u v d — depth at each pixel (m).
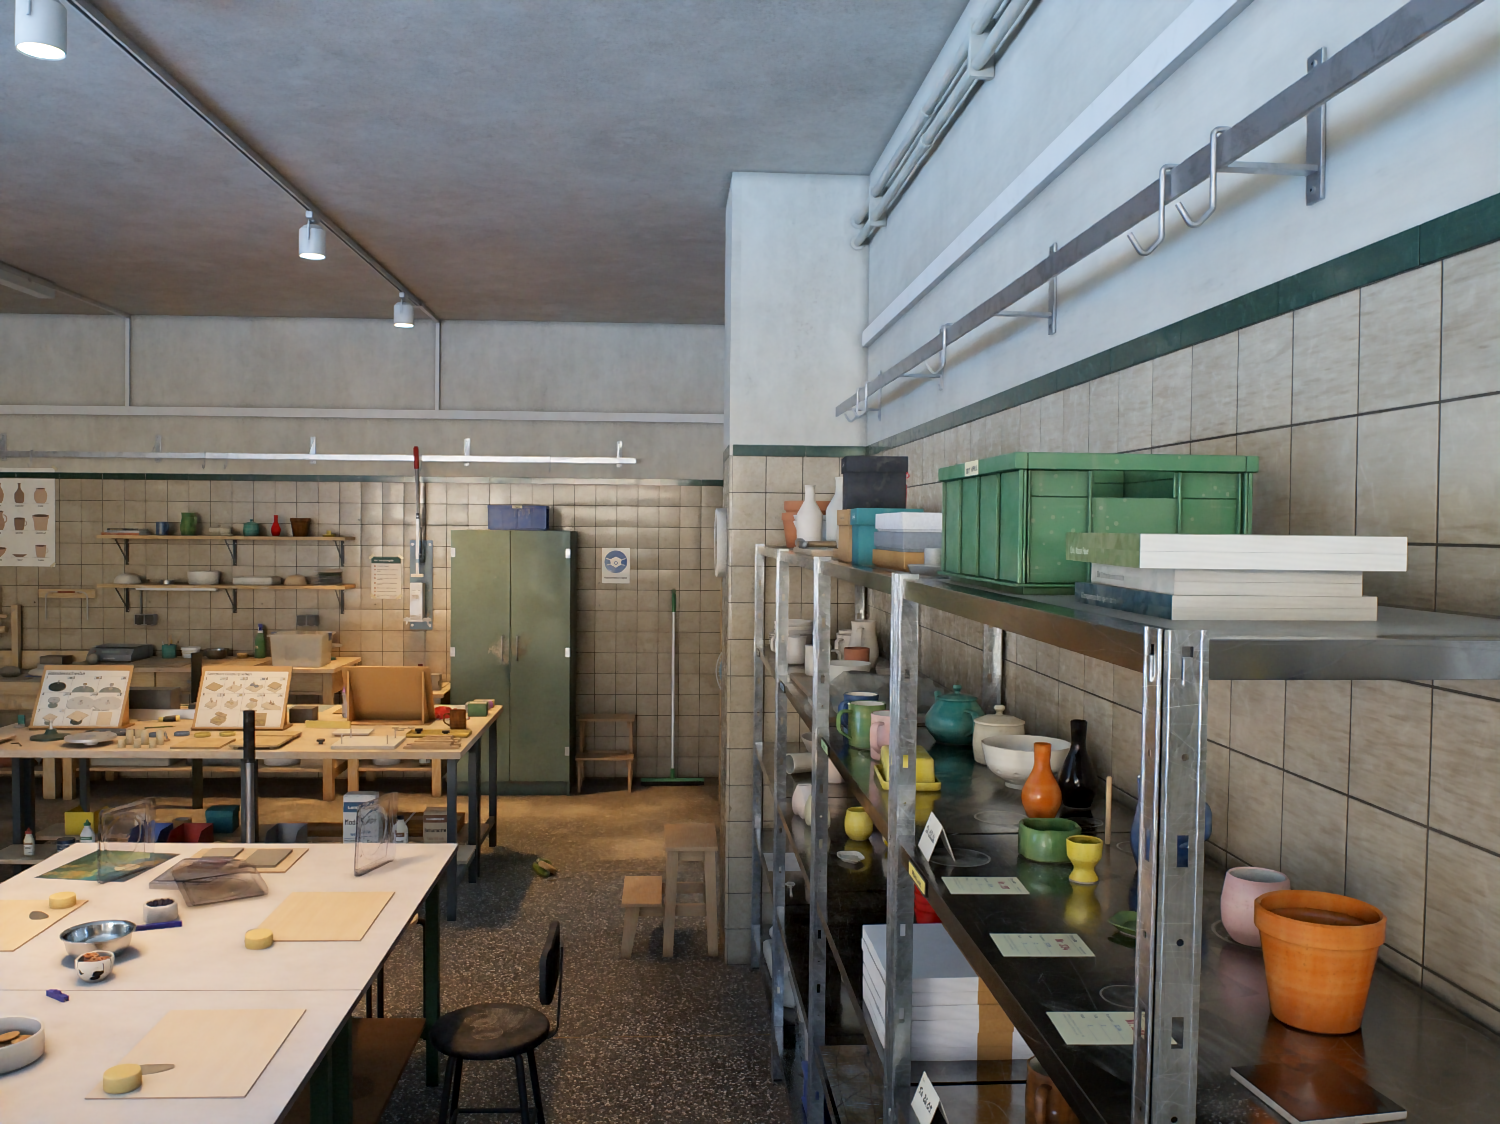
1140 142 2.049
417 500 8.317
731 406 4.872
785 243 4.867
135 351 8.306
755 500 4.889
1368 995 1.220
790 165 4.756
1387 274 1.329
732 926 4.934
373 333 8.403
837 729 2.588
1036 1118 1.677
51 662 8.119
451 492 8.468
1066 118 2.437
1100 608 1.183
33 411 8.250
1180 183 1.521
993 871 1.666
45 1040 2.369
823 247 4.877
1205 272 1.797
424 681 6.101
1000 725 2.395
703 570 8.592
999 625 1.285
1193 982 0.858
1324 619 1.044
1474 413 1.186
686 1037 4.239
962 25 3.319
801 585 4.913
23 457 8.279
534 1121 3.277
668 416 8.520
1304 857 1.500
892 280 4.356
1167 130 1.936
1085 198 2.324
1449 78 1.223
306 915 3.159
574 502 8.524
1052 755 2.149
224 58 3.678
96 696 5.881
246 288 7.342
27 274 6.872
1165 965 0.857
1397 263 1.310
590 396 8.508
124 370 8.305
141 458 8.329
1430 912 1.246
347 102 4.070
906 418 4.081
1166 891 0.855
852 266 4.886
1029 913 1.483
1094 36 2.274
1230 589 1.041
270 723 5.873
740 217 4.853
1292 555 1.015
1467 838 1.190
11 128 4.330
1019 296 2.229
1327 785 1.450
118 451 8.318
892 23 3.393
